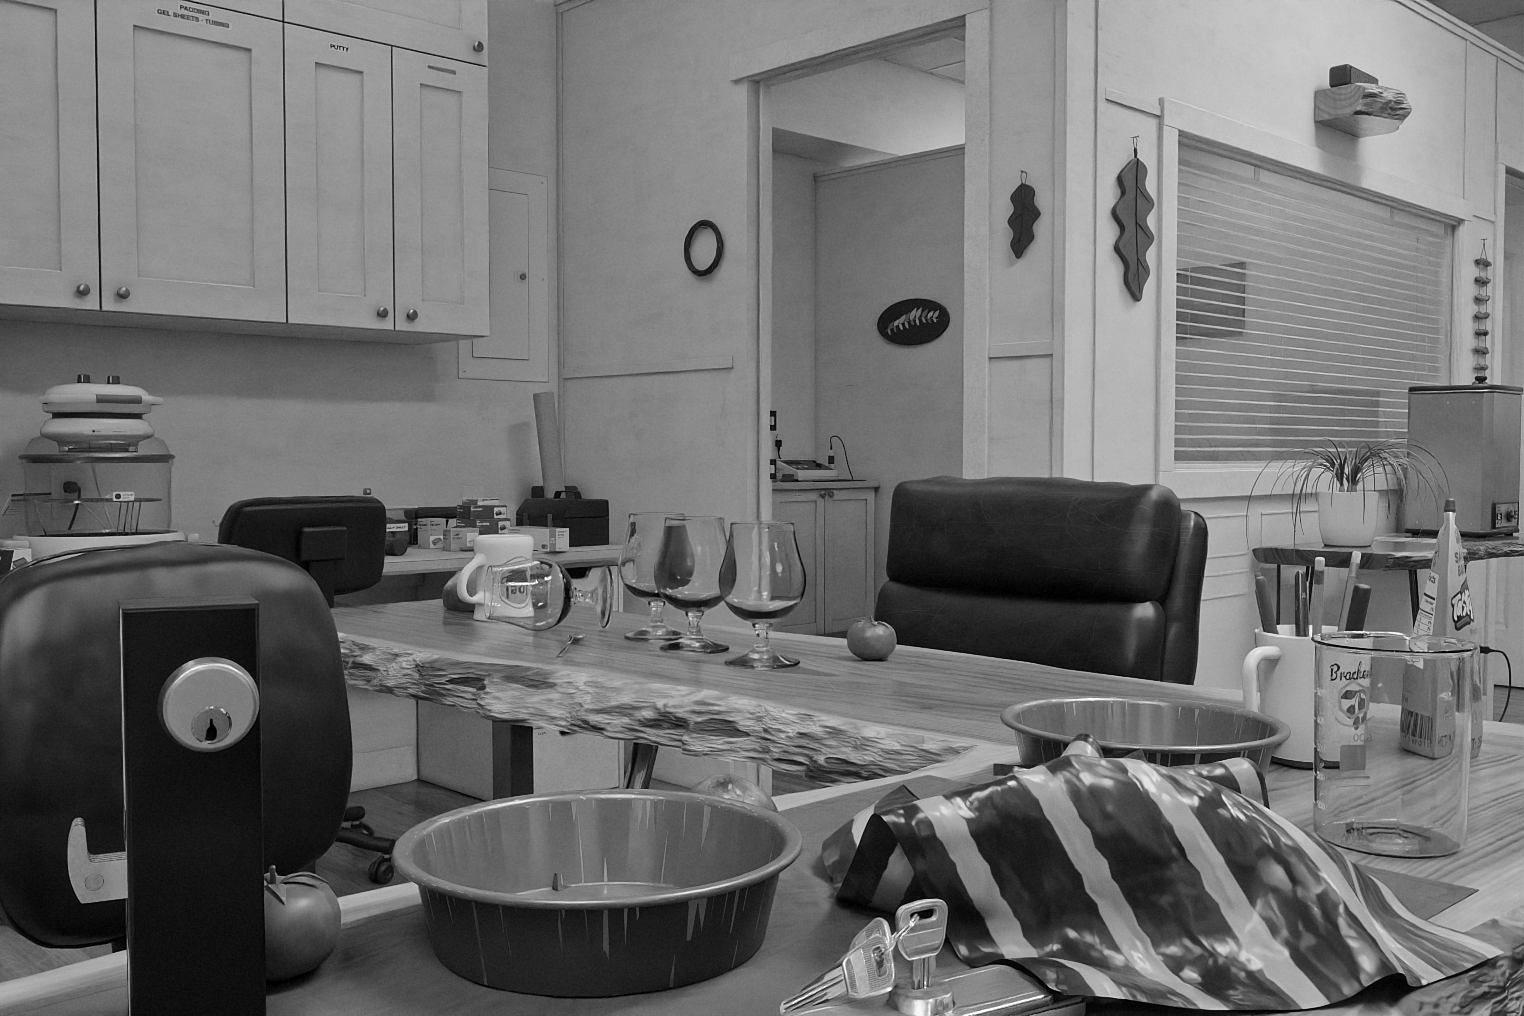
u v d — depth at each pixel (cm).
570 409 460.1
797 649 171.7
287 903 61.9
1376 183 434.1
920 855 65.2
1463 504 428.0
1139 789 66.5
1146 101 341.9
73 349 358.7
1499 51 506.0
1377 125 410.4
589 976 61.0
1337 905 63.2
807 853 83.6
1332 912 63.0
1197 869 65.4
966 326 340.3
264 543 301.6
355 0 368.0
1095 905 65.6
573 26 452.7
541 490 446.0
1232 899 64.9
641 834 77.8
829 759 123.3
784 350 731.6
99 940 128.8
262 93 350.6
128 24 327.6
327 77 363.3
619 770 412.5
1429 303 496.2
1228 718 104.5
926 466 694.4
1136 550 190.8
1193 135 358.3
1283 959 63.0
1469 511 426.8
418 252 382.4
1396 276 527.0
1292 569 405.8
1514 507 437.2
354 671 174.1
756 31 391.7
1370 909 68.7
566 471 462.8
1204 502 369.1
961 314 675.8
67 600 127.1
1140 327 344.5
